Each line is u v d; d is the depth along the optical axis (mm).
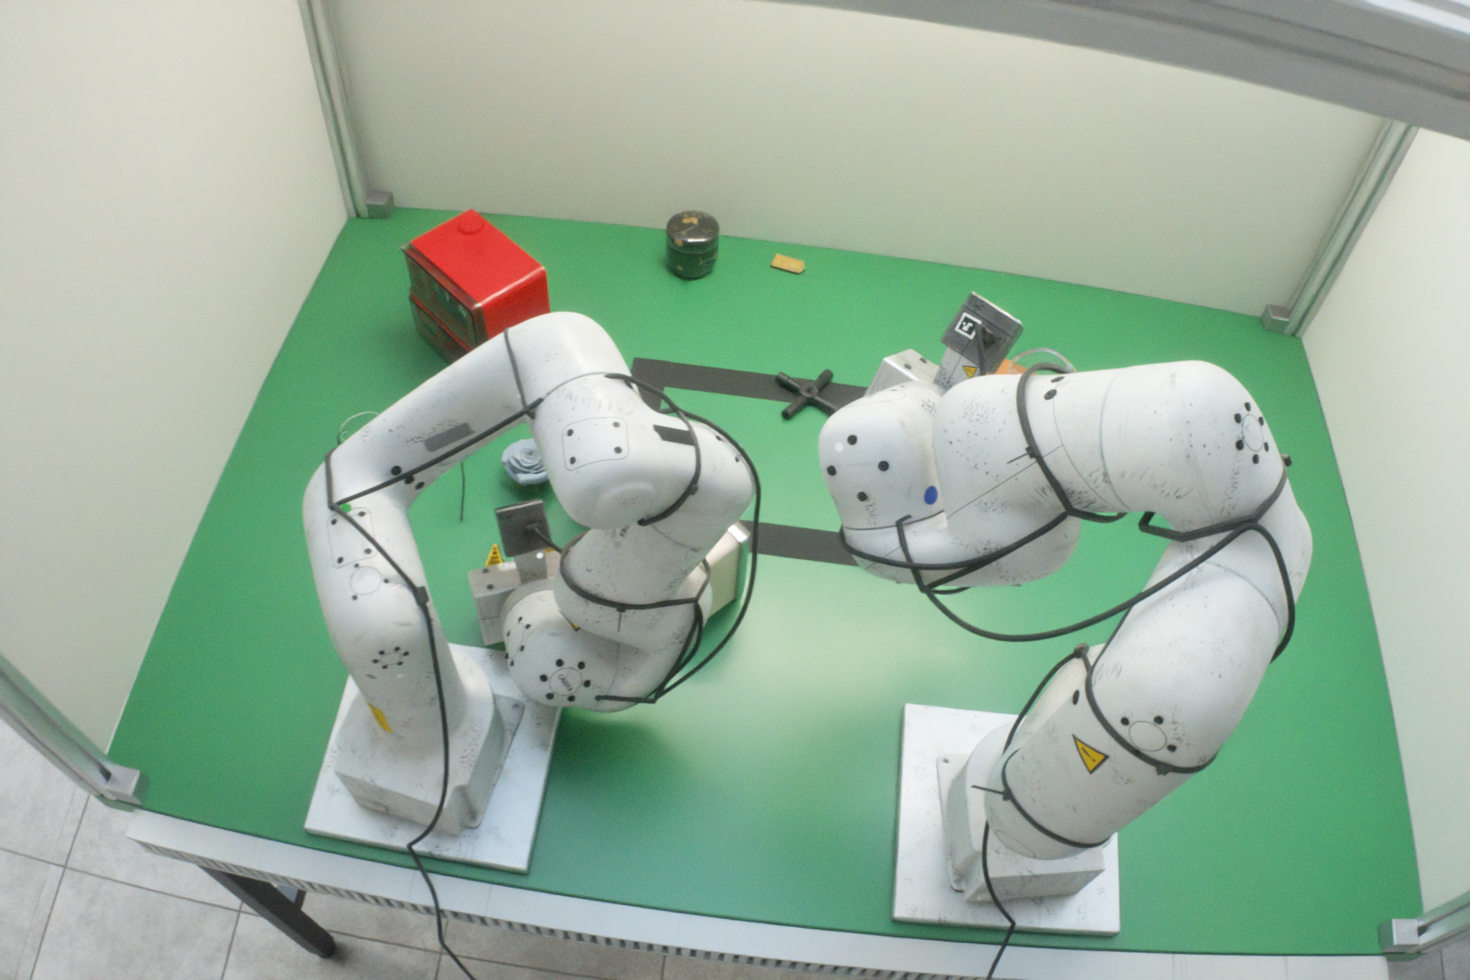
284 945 1510
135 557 969
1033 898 898
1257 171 1183
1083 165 1223
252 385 1183
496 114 1265
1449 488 974
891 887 915
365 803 896
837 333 1295
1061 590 1101
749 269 1352
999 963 880
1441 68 225
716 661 1037
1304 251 1266
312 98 1207
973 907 892
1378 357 1141
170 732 956
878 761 984
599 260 1350
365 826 906
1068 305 1350
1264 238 1262
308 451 1156
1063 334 1318
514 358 746
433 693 810
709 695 1016
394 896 888
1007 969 877
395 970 1504
